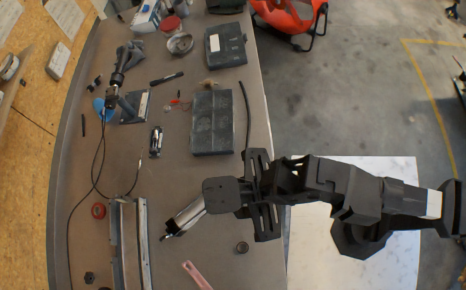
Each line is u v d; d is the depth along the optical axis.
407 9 2.039
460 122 1.475
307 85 1.831
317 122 1.704
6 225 0.489
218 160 0.746
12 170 0.568
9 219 0.510
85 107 0.935
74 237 0.717
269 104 1.818
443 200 0.279
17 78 0.495
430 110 1.574
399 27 1.944
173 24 0.952
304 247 0.699
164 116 0.839
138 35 1.051
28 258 0.544
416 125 1.556
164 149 0.789
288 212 1.375
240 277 0.605
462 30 1.835
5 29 0.500
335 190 0.277
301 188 0.293
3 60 0.489
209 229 0.671
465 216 0.266
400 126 1.579
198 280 0.604
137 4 1.730
